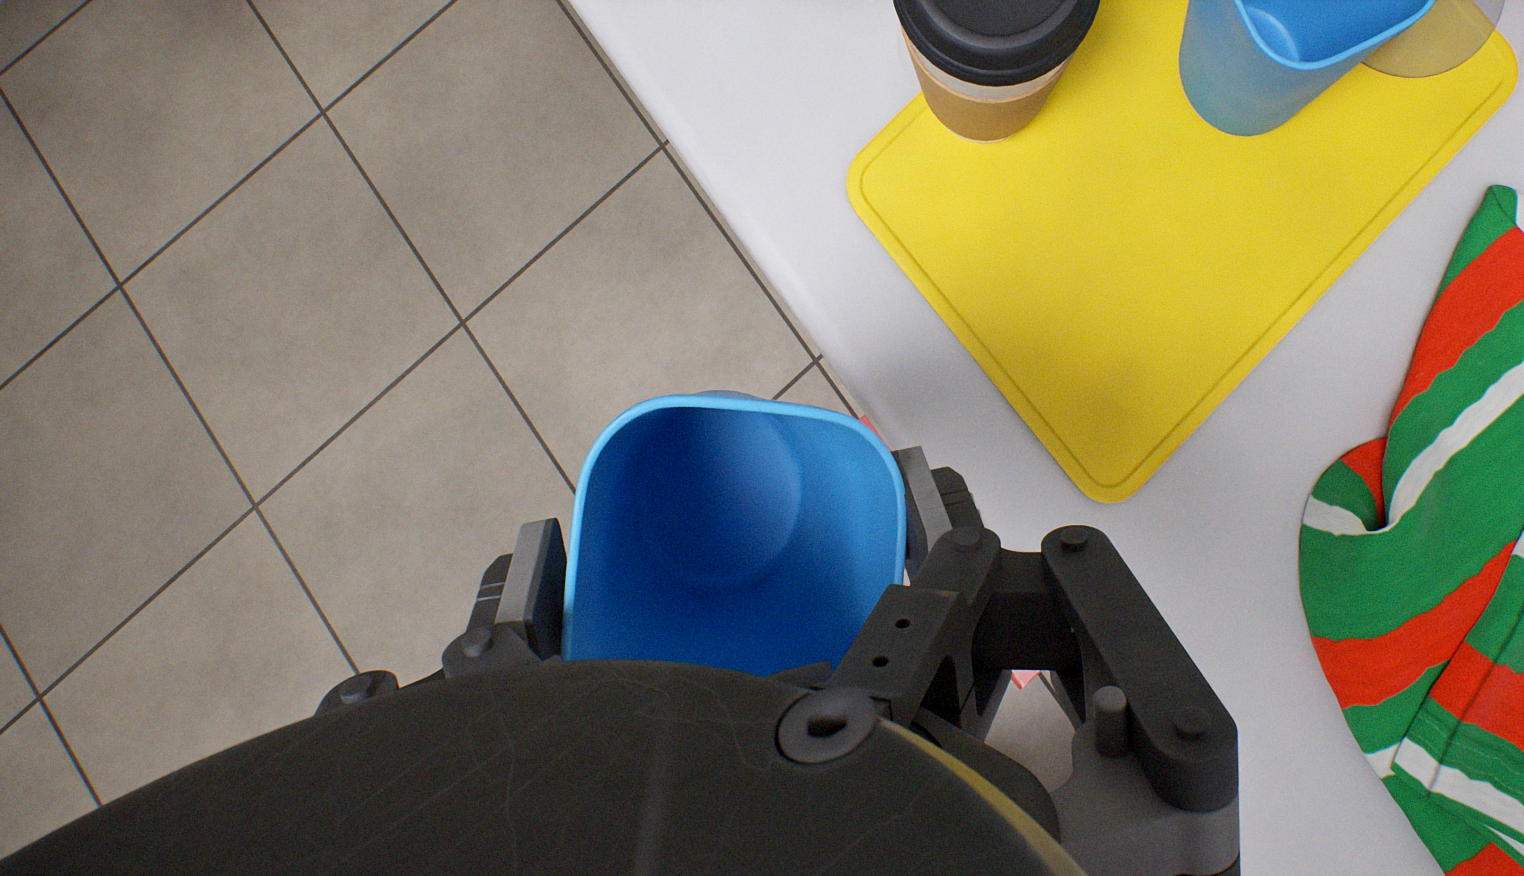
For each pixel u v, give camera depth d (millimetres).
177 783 50
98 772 1319
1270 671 421
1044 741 1293
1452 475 416
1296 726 418
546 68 1437
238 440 1375
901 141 454
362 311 1395
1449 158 447
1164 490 433
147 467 1373
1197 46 410
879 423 443
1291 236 444
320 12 1458
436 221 1410
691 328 1380
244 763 51
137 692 1332
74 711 1331
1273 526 429
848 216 453
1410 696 405
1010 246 447
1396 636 399
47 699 1334
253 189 1424
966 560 203
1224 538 429
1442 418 421
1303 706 419
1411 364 431
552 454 1361
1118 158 451
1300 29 446
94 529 1363
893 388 442
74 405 1388
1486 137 450
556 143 1421
